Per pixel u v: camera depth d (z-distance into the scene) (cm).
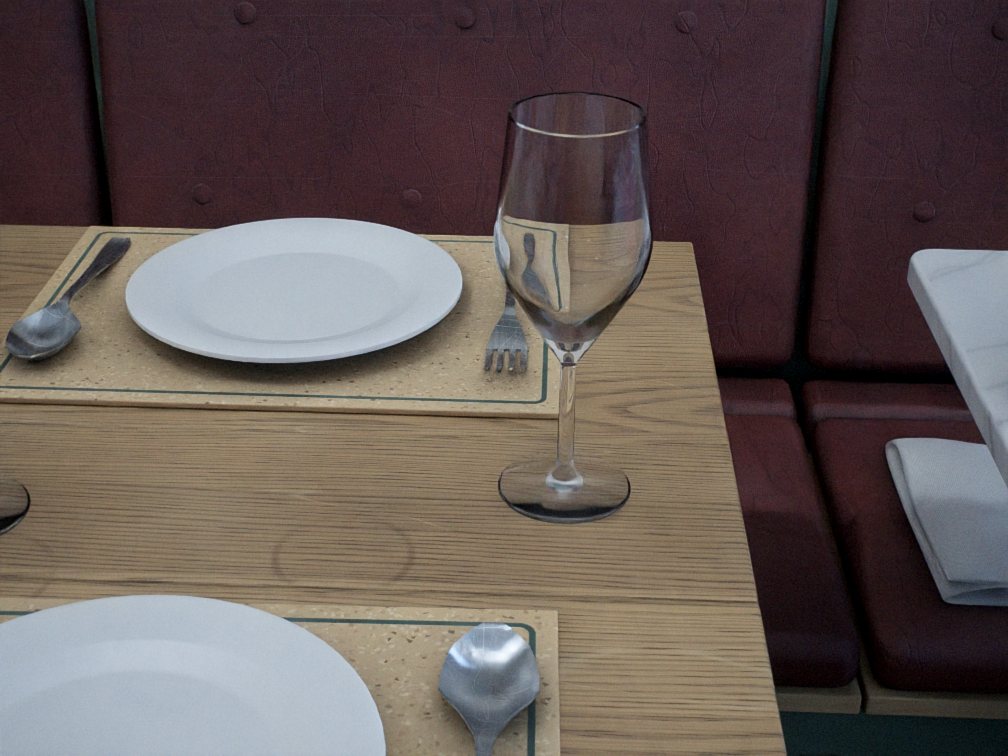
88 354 86.7
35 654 59.9
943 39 131.1
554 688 60.7
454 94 134.7
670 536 71.3
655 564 69.2
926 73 132.3
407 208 138.8
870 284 139.6
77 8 134.4
